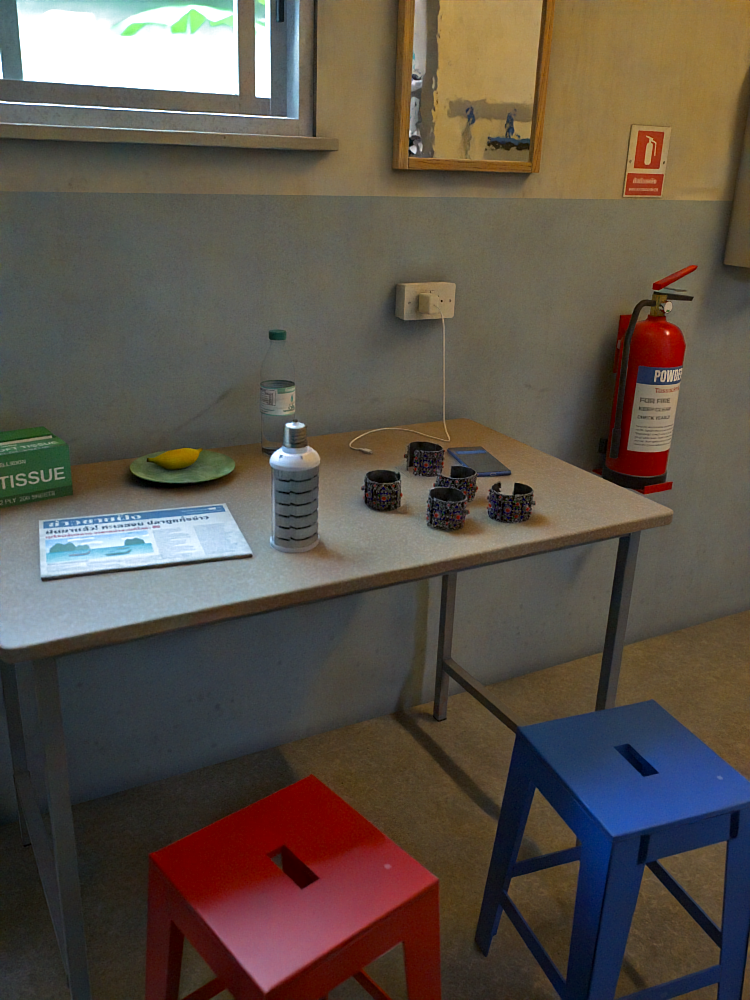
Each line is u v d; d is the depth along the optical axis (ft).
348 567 4.070
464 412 6.592
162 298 5.263
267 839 3.775
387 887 3.548
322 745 6.805
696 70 6.581
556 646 7.920
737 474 8.340
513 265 6.373
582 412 7.153
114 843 5.773
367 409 6.185
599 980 4.107
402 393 6.279
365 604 6.738
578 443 7.243
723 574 8.740
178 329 5.369
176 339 5.383
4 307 4.871
